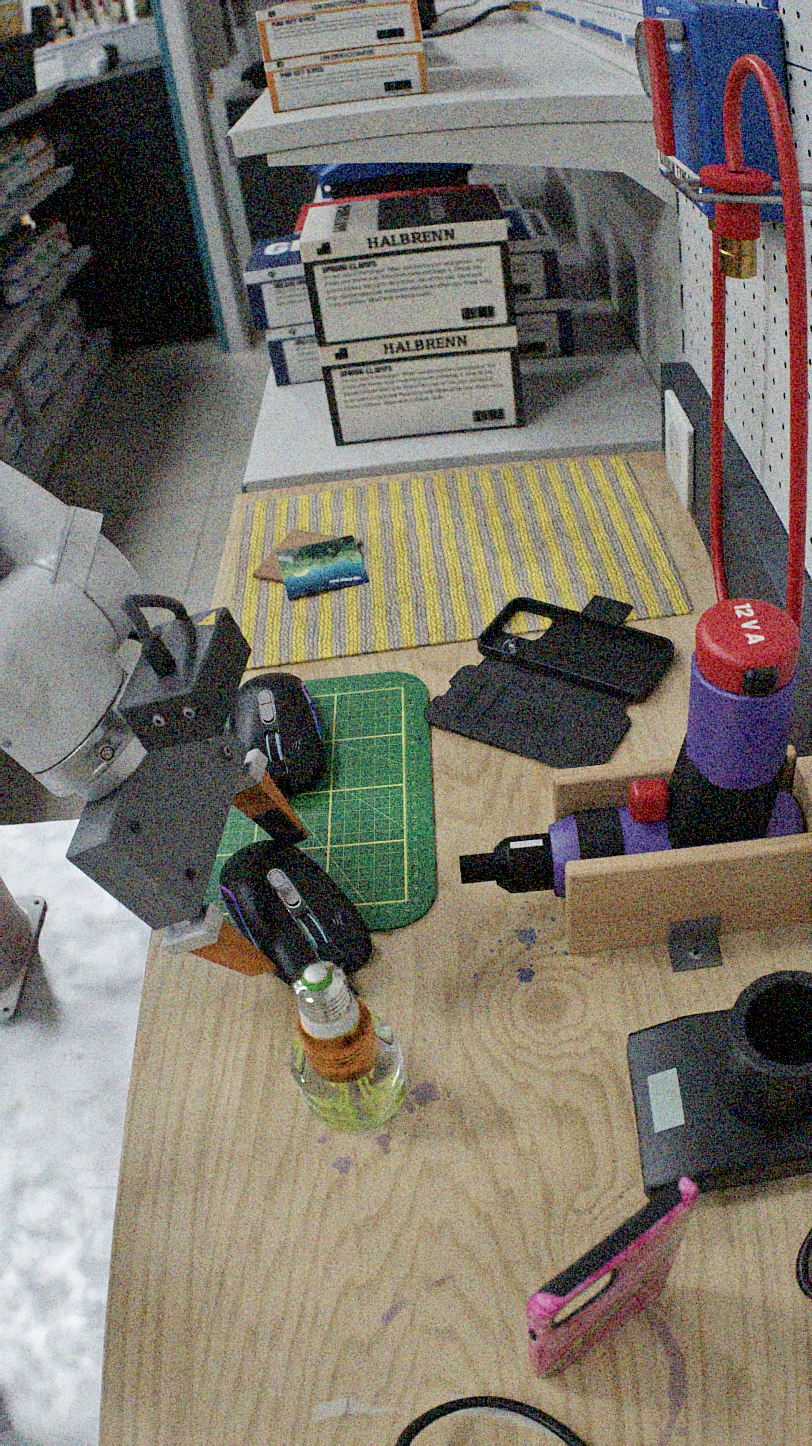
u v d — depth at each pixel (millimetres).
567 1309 462
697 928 607
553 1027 589
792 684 510
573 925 603
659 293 1044
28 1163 712
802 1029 505
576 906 591
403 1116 559
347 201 1378
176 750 607
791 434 511
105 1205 684
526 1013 598
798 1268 448
